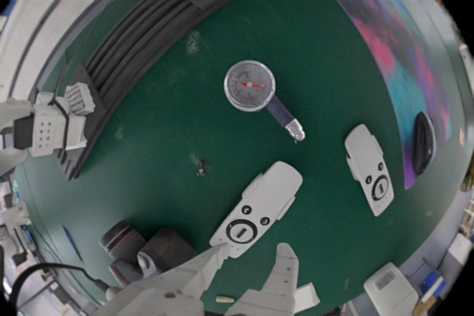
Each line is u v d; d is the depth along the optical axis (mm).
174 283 57
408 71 137
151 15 160
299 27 167
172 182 216
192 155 207
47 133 100
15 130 58
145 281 53
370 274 194
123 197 233
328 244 199
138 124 213
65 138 127
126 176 226
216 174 207
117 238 182
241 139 197
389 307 81
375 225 184
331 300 214
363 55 157
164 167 215
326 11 154
